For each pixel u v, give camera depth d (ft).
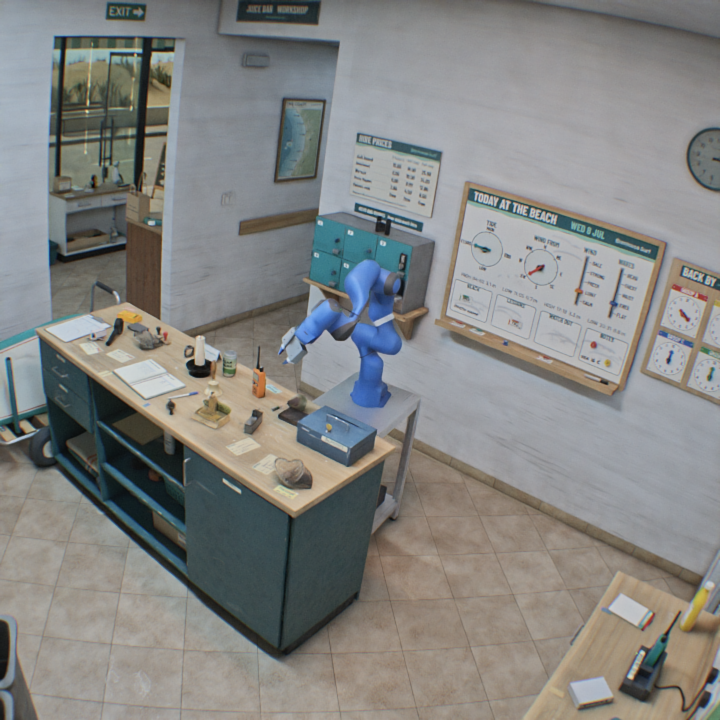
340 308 8.228
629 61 9.372
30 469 11.708
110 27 12.304
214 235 17.327
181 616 9.237
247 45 15.558
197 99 15.064
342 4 12.339
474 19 10.784
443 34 11.249
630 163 9.923
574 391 11.719
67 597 9.075
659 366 10.495
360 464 8.376
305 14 12.941
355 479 8.352
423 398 13.916
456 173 11.982
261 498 7.702
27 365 11.712
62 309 18.540
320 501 7.830
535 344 11.895
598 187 10.395
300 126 18.277
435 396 13.709
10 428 12.396
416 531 11.880
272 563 7.968
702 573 10.873
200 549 8.984
